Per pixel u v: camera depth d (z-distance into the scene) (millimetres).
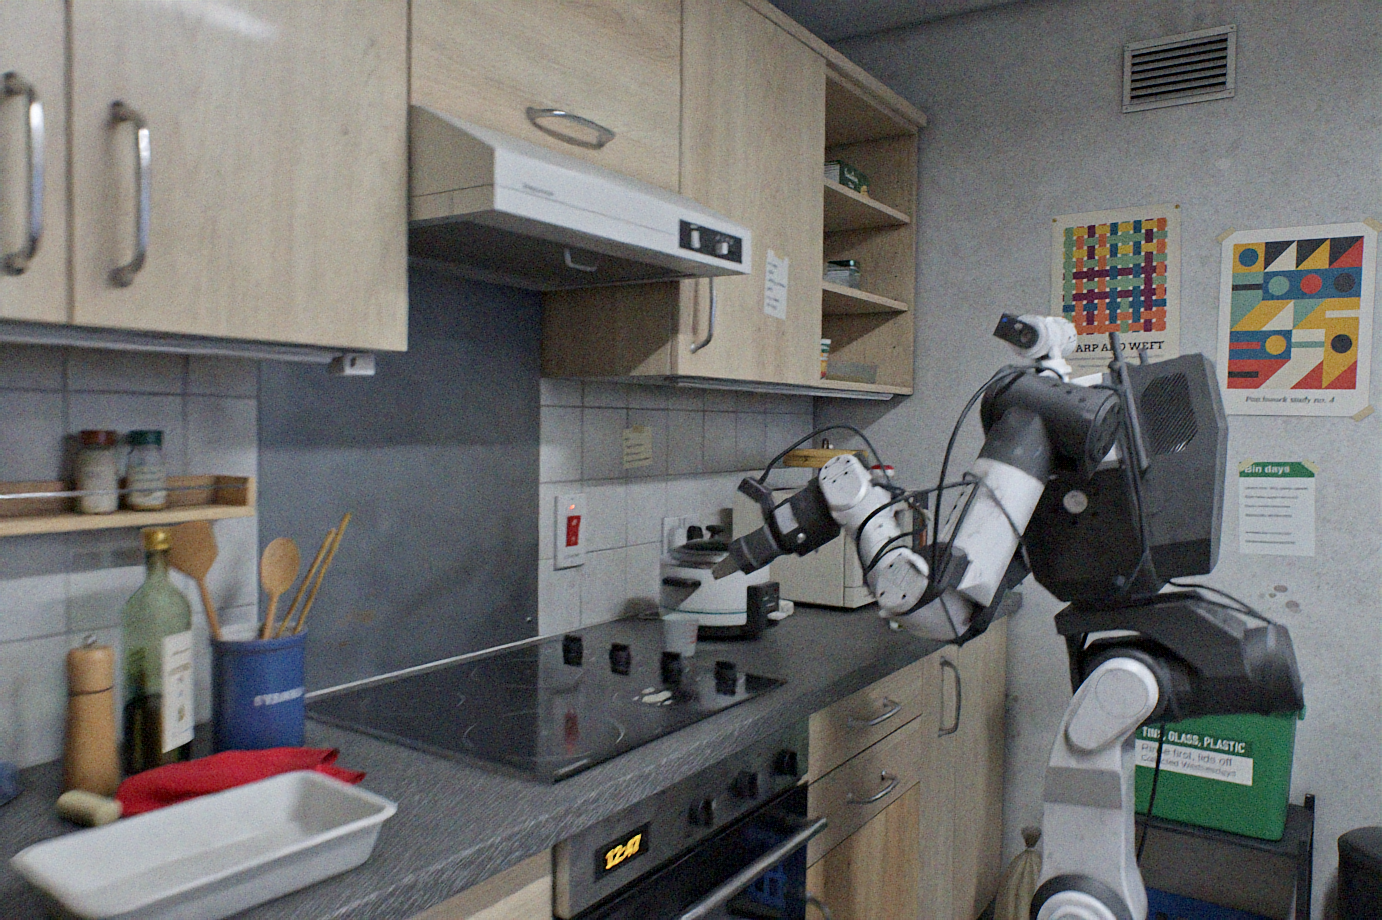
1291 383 2256
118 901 874
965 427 2673
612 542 2158
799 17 2687
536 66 1456
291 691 1271
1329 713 2231
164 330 1019
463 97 1341
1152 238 2409
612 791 1186
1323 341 2221
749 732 1450
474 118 1359
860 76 2355
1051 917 1410
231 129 1071
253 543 1460
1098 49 2469
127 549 1311
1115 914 1389
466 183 1217
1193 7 2350
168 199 1018
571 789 1165
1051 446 1241
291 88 1129
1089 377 1358
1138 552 1335
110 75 968
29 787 1149
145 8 993
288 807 1049
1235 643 1314
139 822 939
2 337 933
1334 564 2219
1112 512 1340
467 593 1811
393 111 1247
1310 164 2229
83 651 1108
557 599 2016
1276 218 2267
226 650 1235
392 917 919
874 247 2784
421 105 1259
